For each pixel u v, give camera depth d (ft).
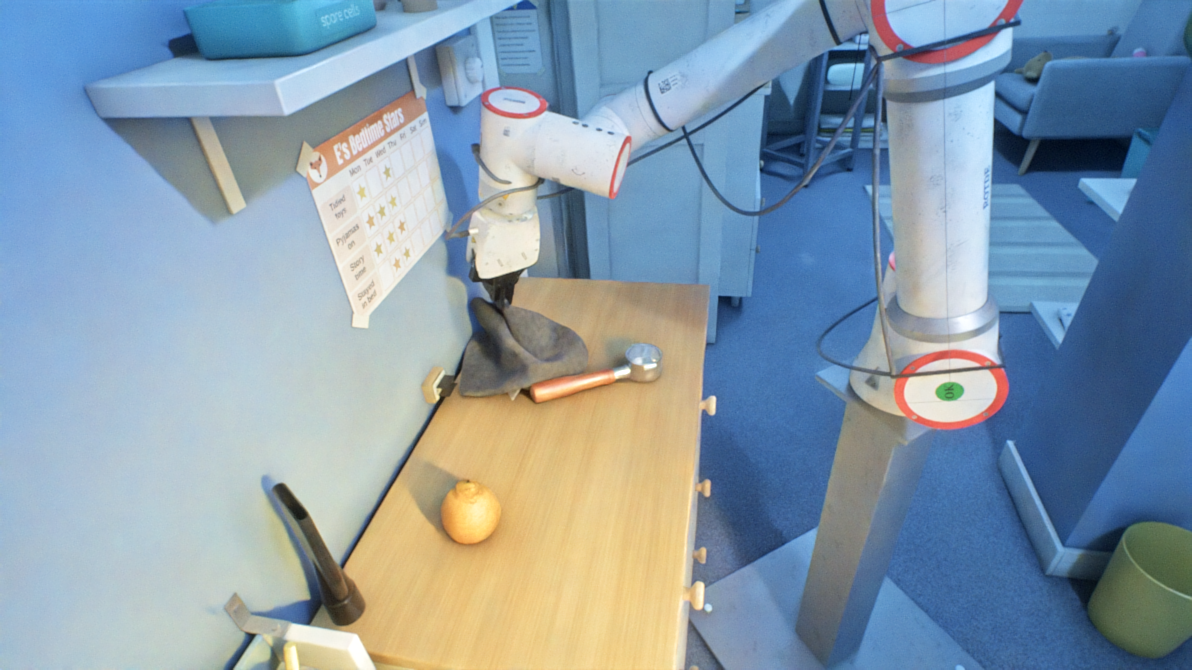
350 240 2.377
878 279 2.090
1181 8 9.966
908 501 3.533
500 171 2.540
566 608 2.184
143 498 1.583
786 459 6.073
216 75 1.361
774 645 4.547
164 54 1.563
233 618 1.903
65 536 1.396
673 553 2.339
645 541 2.391
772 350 7.519
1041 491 5.121
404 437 2.902
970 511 5.442
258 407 1.961
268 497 2.031
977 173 1.949
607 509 2.528
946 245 2.074
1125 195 4.737
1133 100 10.250
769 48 2.307
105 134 1.428
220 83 1.302
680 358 3.321
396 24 1.830
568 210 7.527
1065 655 4.400
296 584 2.199
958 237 2.053
